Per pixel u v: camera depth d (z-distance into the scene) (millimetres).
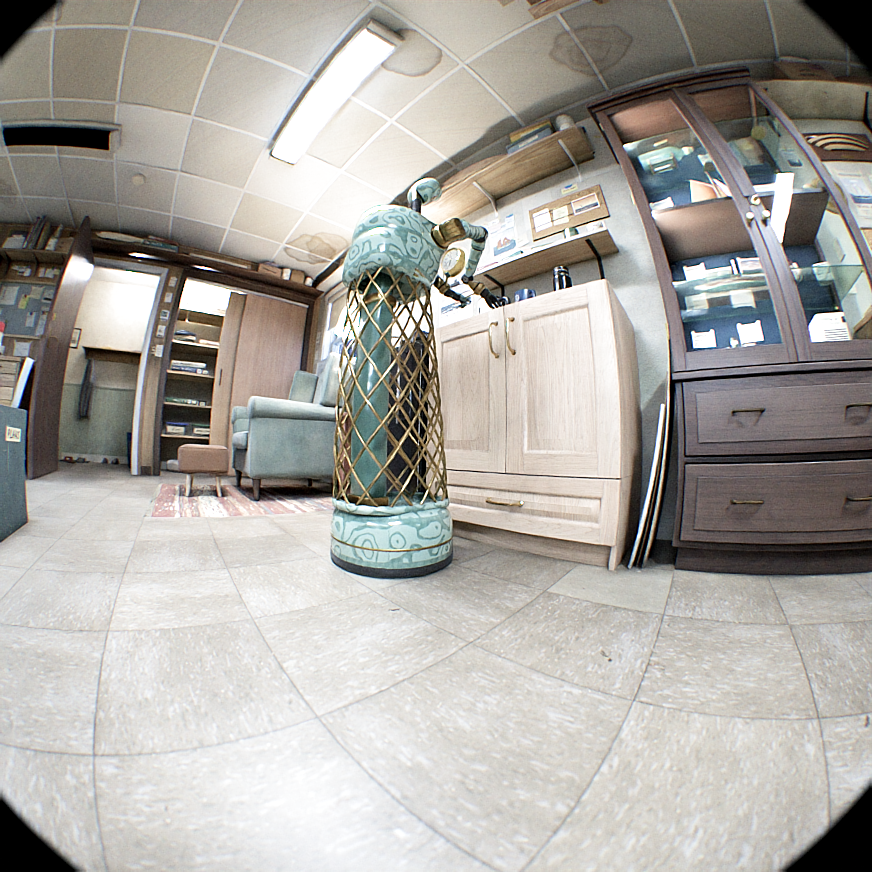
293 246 2769
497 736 262
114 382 2718
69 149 609
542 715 290
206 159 1398
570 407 921
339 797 160
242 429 2194
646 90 607
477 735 266
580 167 1285
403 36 770
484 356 1181
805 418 431
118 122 702
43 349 1030
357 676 383
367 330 933
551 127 1149
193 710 222
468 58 911
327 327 3354
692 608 475
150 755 121
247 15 434
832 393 363
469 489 1193
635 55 625
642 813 96
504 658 438
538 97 1126
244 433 1805
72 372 2255
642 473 1112
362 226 912
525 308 1051
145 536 790
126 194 1375
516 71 964
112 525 789
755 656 247
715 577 585
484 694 348
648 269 1090
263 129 1294
